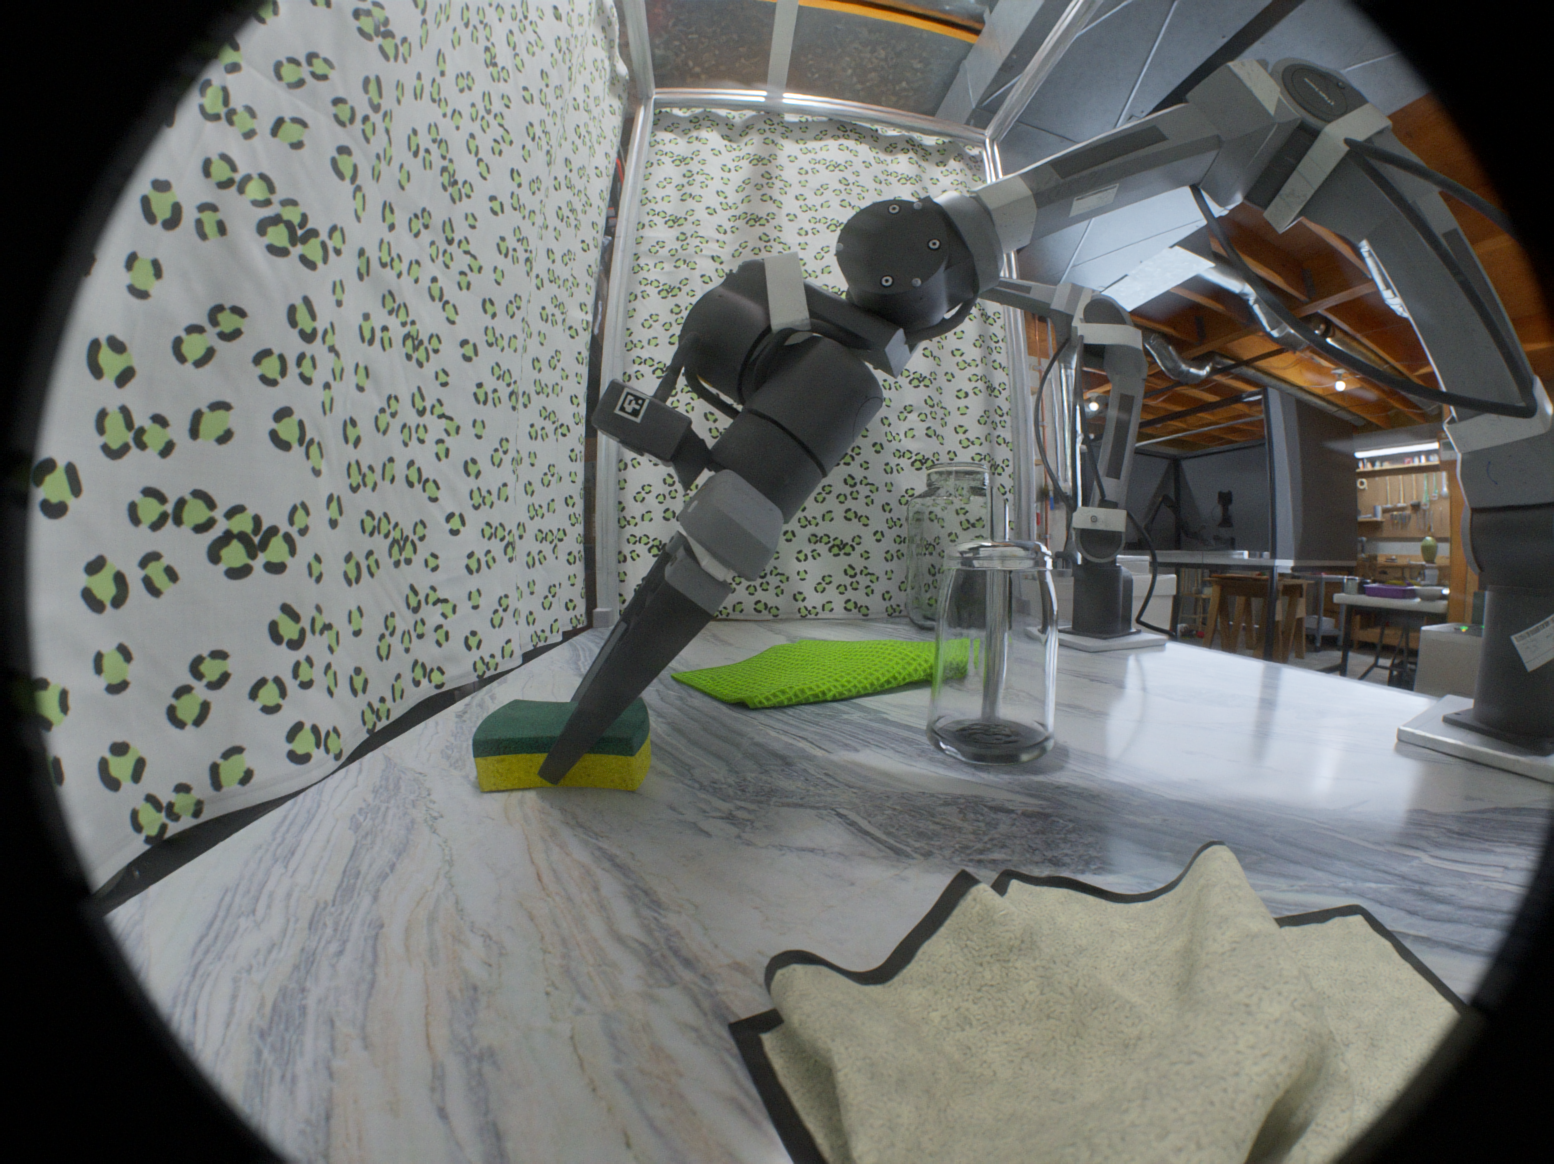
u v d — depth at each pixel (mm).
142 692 92
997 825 182
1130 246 1427
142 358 84
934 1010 87
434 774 203
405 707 284
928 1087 63
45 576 53
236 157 95
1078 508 545
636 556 782
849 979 97
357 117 145
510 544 437
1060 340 2389
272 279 132
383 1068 57
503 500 422
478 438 377
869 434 822
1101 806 186
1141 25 579
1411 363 1992
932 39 884
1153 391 3455
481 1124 53
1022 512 834
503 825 170
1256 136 144
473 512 378
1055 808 191
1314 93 117
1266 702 285
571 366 649
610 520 727
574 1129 58
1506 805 87
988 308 869
